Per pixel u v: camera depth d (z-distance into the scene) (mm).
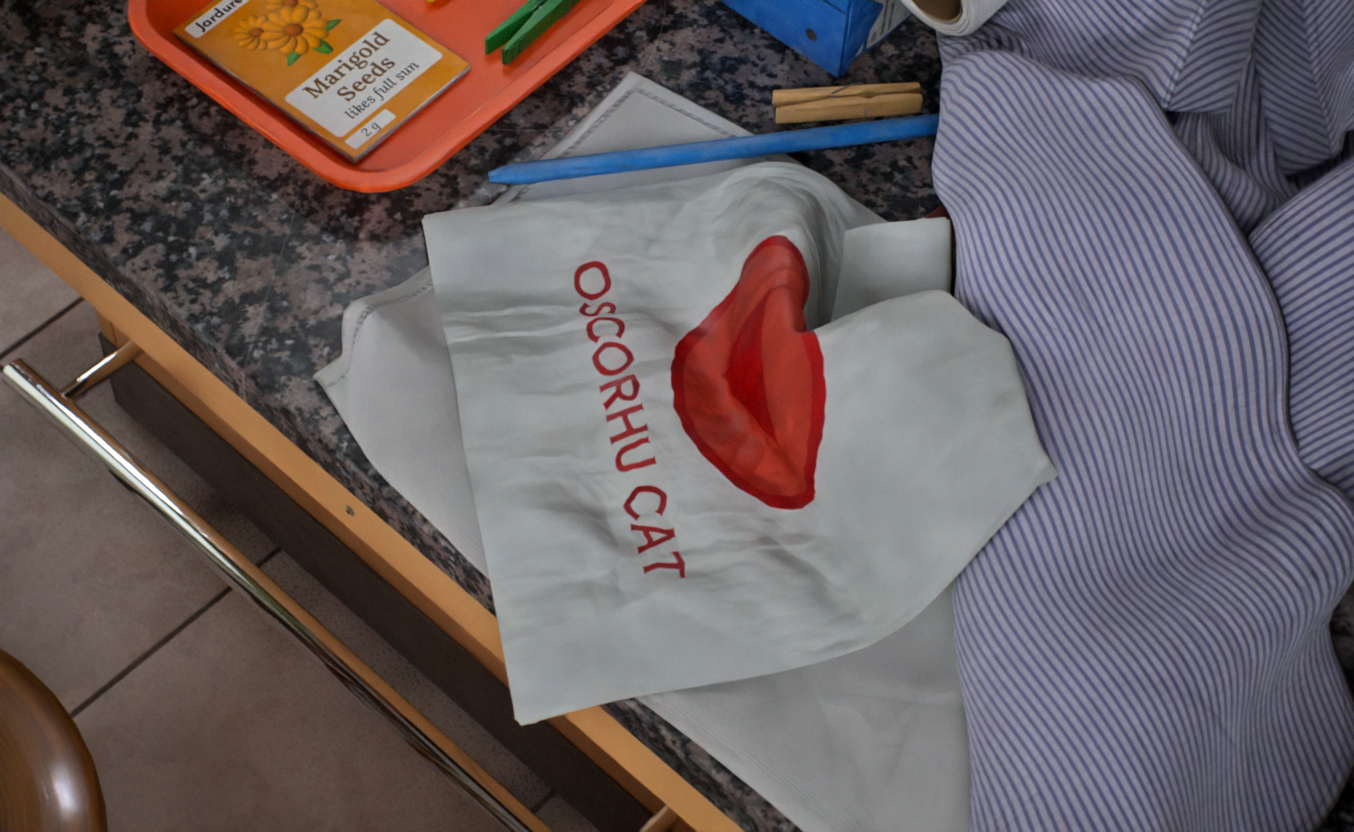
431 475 1063
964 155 1083
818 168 1187
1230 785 962
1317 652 1007
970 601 991
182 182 1171
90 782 1236
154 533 2120
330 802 1978
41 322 2247
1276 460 1032
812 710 1012
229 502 2138
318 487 1138
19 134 1185
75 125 1189
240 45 1212
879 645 1030
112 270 1151
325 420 1094
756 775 988
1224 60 1108
